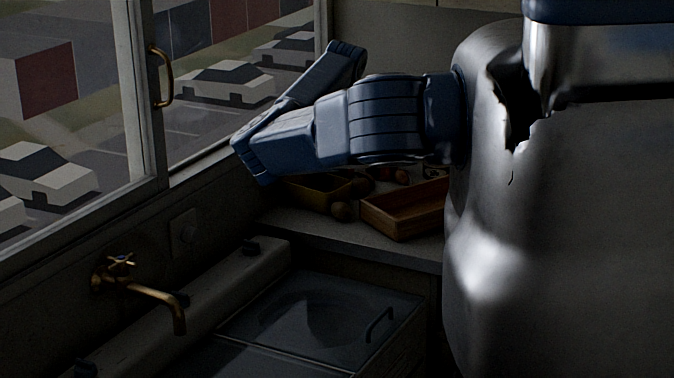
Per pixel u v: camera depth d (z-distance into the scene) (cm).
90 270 179.5
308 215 227.8
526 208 110.3
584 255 111.1
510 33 125.8
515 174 110.0
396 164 135.0
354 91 133.2
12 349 165.2
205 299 194.2
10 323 163.8
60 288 173.2
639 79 110.6
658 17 107.5
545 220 110.0
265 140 164.2
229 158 215.4
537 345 114.1
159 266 197.9
